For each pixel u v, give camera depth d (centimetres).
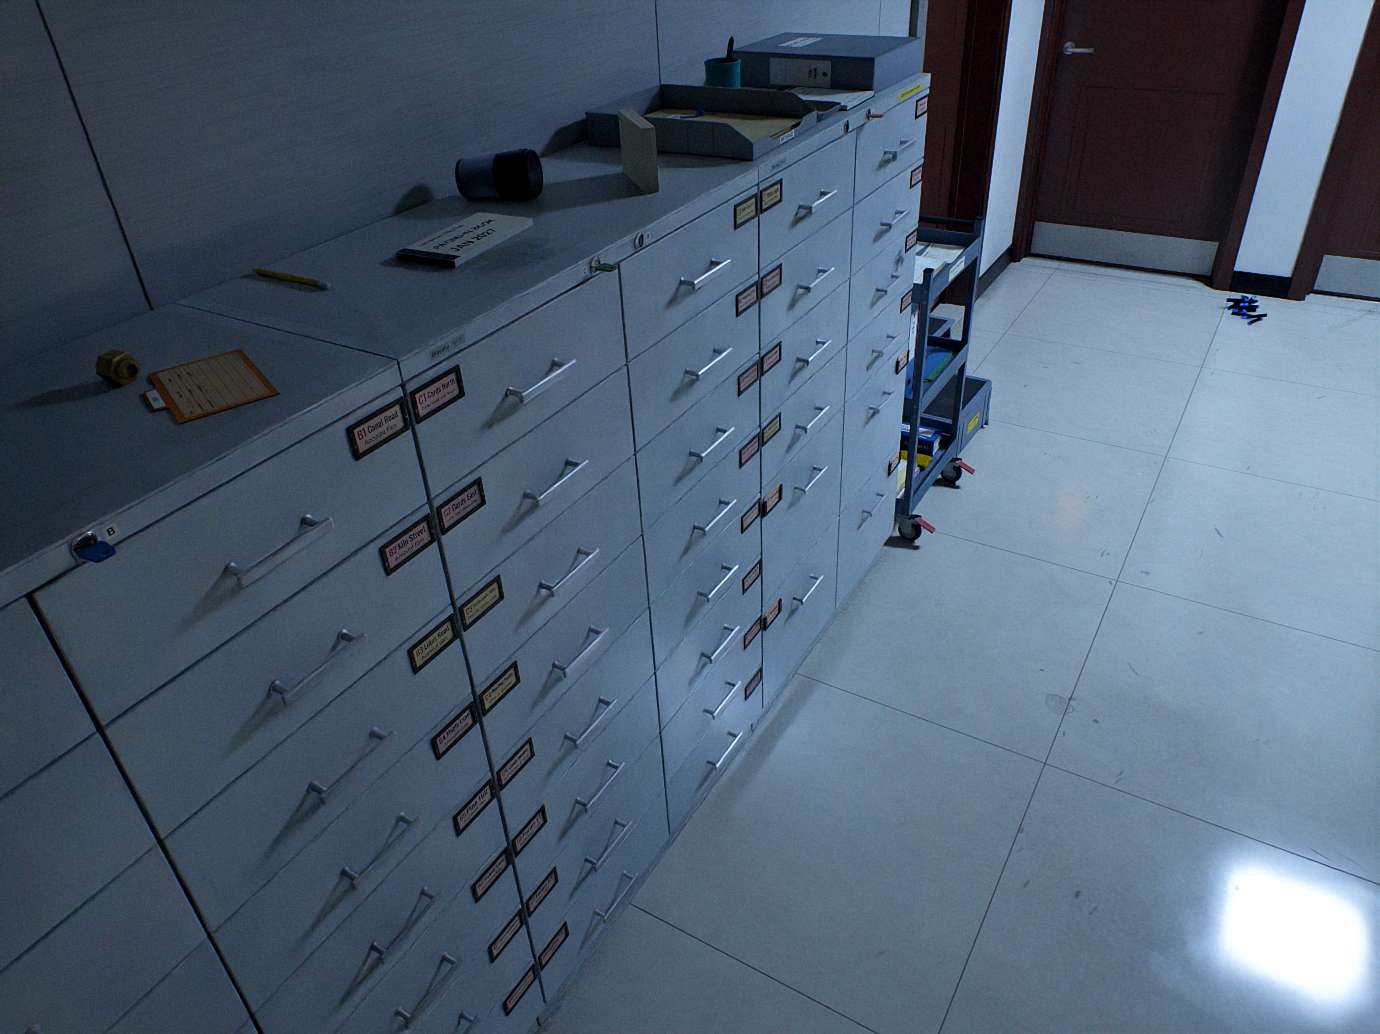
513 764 151.0
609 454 152.1
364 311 122.2
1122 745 238.5
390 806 128.4
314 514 105.1
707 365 166.1
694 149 176.7
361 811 123.7
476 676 137.2
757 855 217.5
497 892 156.6
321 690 112.5
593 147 186.1
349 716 117.5
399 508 115.8
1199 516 315.8
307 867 118.0
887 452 275.1
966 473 343.9
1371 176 425.3
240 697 102.9
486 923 156.1
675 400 165.4
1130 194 477.3
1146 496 326.7
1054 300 467.2
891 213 230.2
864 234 219.1
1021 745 240.1
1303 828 216.5
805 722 249.8
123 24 115.2
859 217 214.1
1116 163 473.7
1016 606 283.4
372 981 134.6
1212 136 447.9
